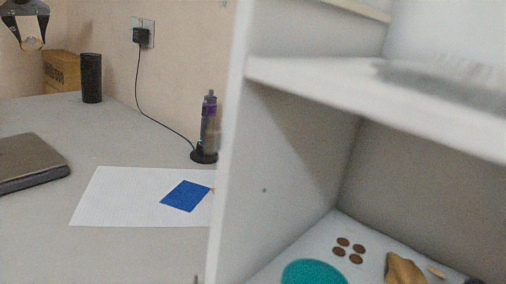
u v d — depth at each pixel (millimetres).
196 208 602
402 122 175
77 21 1321
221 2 757
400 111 175
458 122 156
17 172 556
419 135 471
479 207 432
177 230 536
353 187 565
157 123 985
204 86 862
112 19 1114
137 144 824
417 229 501
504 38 370
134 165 719
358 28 384
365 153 536
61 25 1391
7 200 523
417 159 481
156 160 758
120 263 447
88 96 1048
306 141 385
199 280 443
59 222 501
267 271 421
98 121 928
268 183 347
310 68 232
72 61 1173
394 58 472
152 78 1019
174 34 899
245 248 362
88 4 1221
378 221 545
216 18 779
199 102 890
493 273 431
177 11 870
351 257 466
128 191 619
